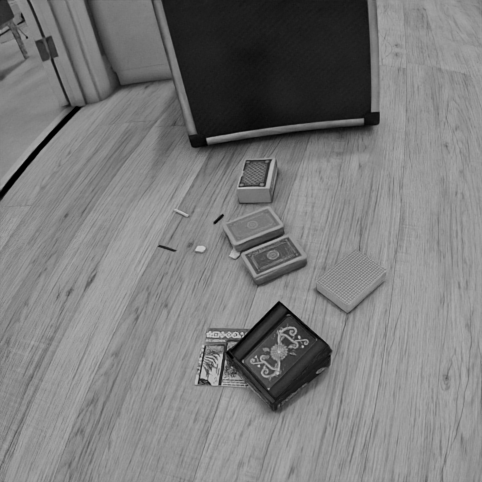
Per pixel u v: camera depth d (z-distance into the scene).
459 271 0.646
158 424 0.574
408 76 1.015
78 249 0.782
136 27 0.989
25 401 0.617
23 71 1.704
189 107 0.793
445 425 0.523
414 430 0.526
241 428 0.558
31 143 1.094
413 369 0.571
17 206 0.910
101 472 0.544
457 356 0.571
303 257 0.673
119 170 0.905
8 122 1.269
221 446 0.548
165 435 0.564
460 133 0.846
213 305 0.668
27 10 0.841
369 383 0.569
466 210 0.715
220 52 0.695
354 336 0.609
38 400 0.615
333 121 0.847
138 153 0.932
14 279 0.769
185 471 0.534
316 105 0.813
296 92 0.785
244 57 0.709
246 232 0.711
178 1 0.584
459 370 0.560
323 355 0.556
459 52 1.130
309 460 0.524
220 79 0.747
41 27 0.900
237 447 0.544
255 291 0.672
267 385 0.563
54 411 0.602
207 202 0.798
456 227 0.696
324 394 0.569
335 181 0.788
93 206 0.847
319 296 0.652
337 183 0.784
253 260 0.677
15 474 0.550
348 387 0.570
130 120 1.035
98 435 0.574
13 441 0.580
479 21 1.386
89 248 0.778
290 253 0.679
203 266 0.713
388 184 0.769
